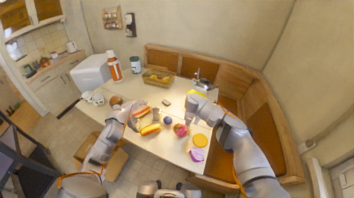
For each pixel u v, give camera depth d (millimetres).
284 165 372
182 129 496
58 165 843
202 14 918
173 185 952
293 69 537
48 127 1149
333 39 186
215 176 659
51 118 1275
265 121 661
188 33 1121
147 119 615
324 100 272
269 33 762
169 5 953
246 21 795
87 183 107
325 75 270
